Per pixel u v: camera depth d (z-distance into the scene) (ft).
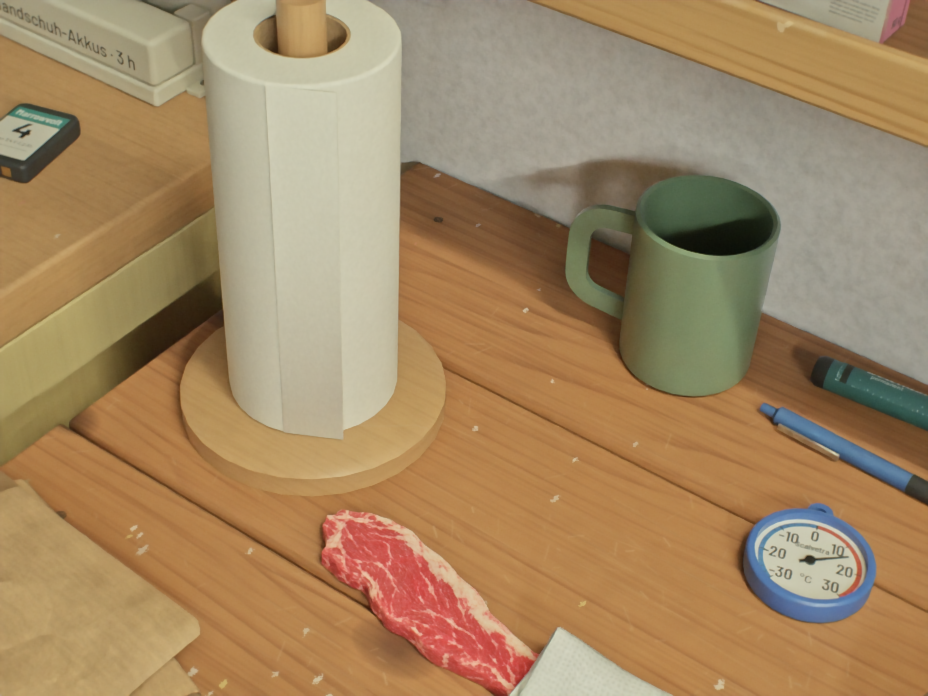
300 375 2.344
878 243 2.619
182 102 3.053
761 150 2.663
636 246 2.519
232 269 2.276
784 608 2.242
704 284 2.453
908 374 2.727
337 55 2.078
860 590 2.243
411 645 2.180
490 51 2.917
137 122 2.986
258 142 2.080
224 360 2.565
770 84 2.026
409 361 2.586
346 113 2.061
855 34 2.022
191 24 3.019
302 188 2.114
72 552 2.182
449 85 3.029
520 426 2.551
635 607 2.257
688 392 2.610
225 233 2.245
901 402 2.576
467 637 2.153
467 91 3.008
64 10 3.039
